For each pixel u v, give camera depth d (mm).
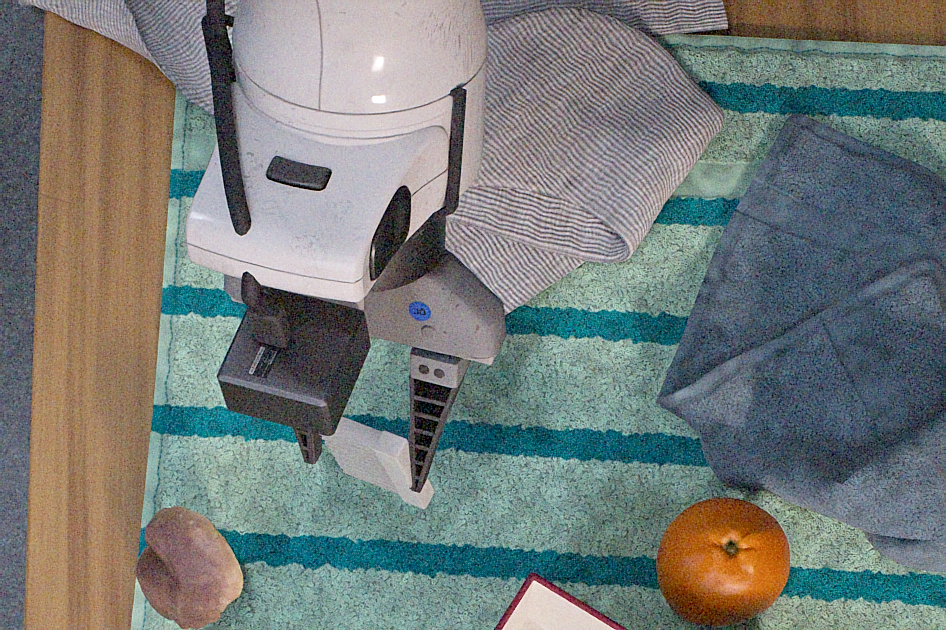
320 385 649
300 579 859
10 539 1797
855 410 841
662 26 911
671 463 869
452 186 647
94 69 916
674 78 900
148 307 890
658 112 890
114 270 894
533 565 860
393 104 614
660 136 882
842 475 838
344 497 867
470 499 866
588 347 881
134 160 906
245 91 634
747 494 866
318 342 657
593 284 887
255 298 623
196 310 886
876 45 912
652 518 864
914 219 868
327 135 622
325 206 613
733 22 919
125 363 885
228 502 866
